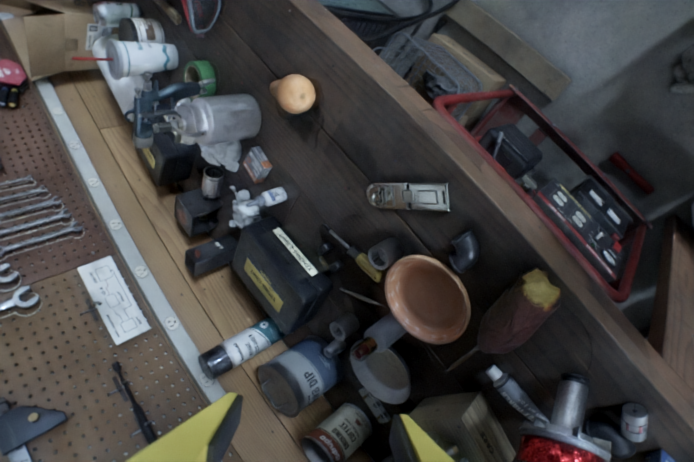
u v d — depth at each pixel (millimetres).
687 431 438
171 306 959
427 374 720
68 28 1047
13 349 735
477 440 592
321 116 696
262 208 912
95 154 1116
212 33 838
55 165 1030
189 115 708
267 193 800
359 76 614
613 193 1129
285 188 829
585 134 1222
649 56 1033
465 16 1324
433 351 692
